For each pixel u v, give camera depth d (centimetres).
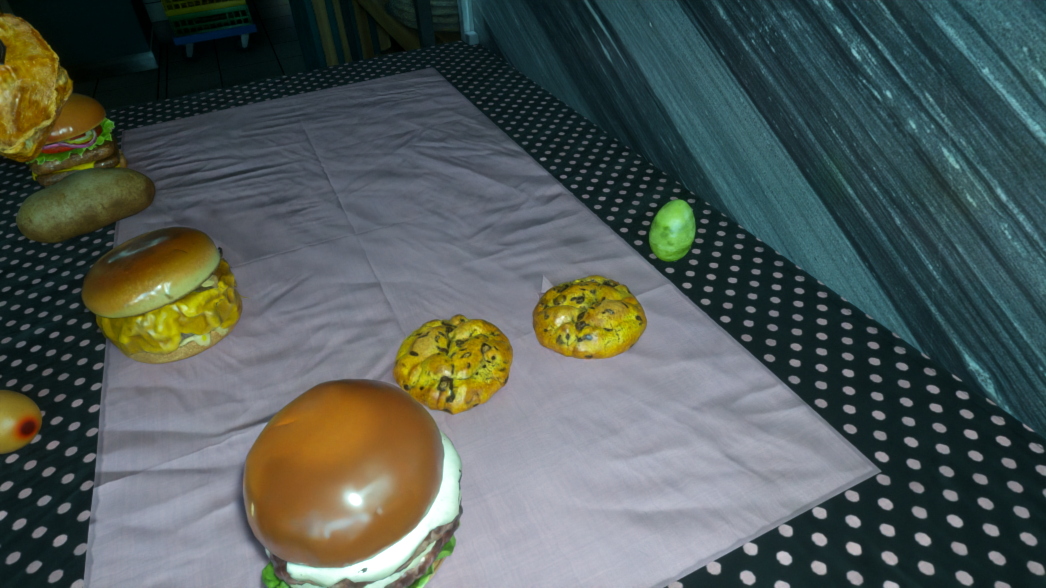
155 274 49.5
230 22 361.4
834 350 50.0
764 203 60.2
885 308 51.1
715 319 53.6
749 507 39.7
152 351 51.3
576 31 82.5
